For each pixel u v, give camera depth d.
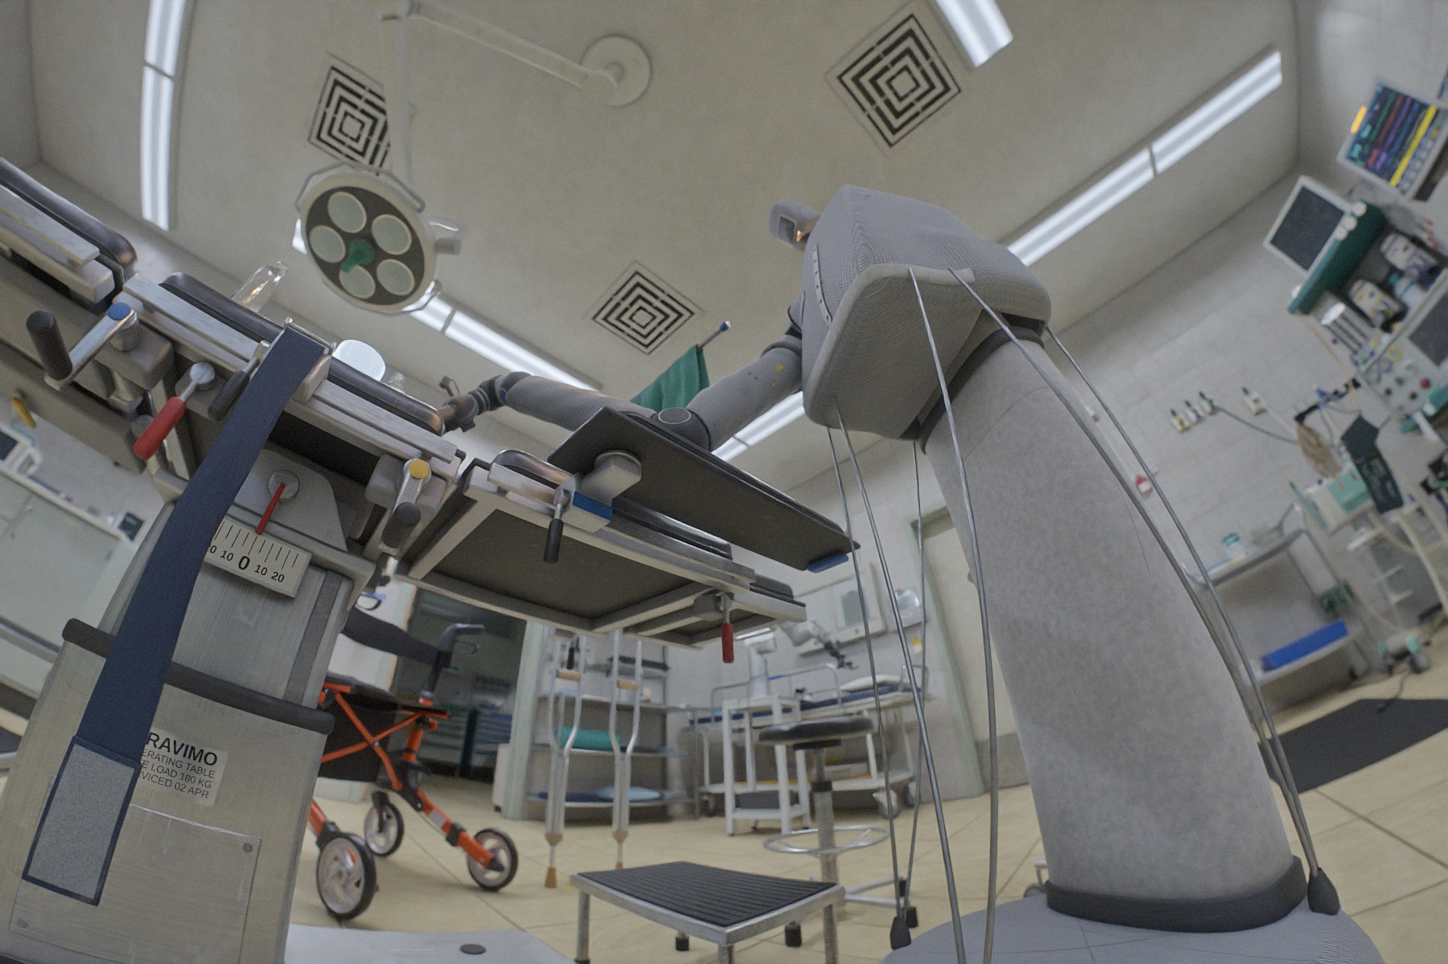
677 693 3.634
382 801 1.144
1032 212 2.370
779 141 2.181
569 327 3.114
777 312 3.036
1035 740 0.452
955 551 3.226
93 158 1.647
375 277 1.478
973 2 1.512
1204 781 0.231
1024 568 0.543
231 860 0.230
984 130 2.034
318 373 0.400
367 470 0.579
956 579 3.113
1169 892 0.205
